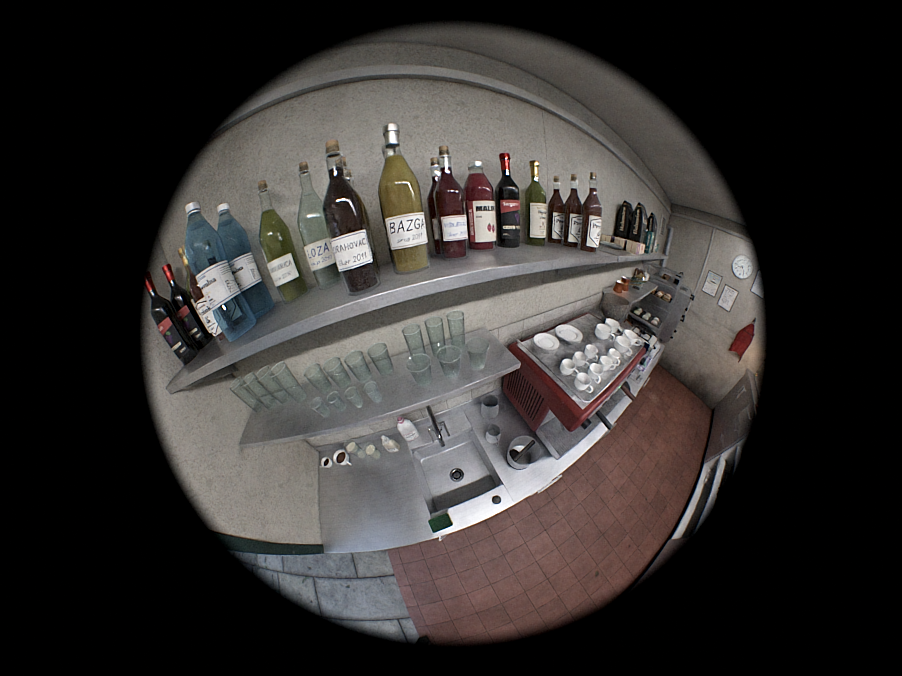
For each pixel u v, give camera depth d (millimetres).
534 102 266
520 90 232
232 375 375
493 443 817
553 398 584
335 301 268
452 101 250
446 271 317
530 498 1069
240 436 316
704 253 772
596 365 564
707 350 968
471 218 408
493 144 364
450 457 952
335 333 516
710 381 901
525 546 729
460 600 403
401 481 681
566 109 295
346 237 214
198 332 209
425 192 402
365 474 700
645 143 314
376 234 420
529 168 438
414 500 603
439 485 808
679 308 1065
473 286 624
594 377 538
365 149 278
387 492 630
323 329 491
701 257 833
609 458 1133
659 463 827
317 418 422
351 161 283
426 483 806
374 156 298
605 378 554
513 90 232
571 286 840
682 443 817
